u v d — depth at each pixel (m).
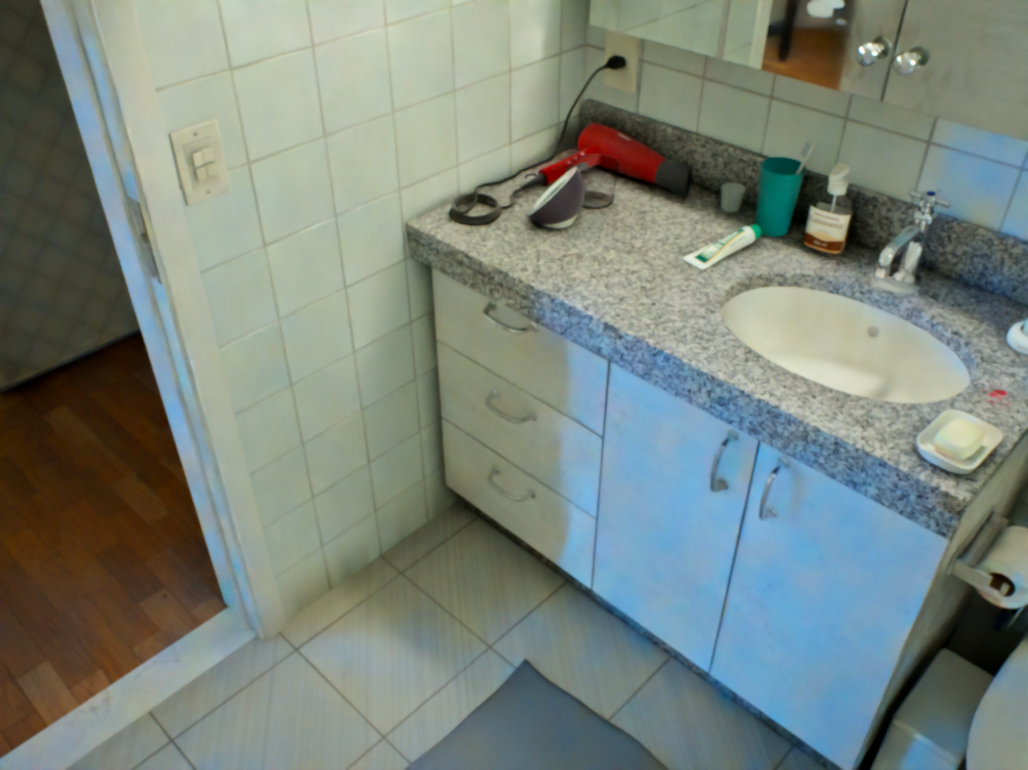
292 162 1.542
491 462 2.039
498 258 1.654
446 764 1.782
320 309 1.732
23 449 2.535
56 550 2.239
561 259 1.651
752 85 1.724
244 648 2.010
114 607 2.100
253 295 1.602
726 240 1.653
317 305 1.722
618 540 1.827
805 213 1.741
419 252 1.779
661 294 1.555
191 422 1.675
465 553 2.227
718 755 1.806
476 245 1.693
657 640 1.997
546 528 2.000
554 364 1.718
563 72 1.946
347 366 1.852
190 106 1.366
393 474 2.119
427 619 2.070
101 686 1.935
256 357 1.668
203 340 1.550
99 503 2.367
